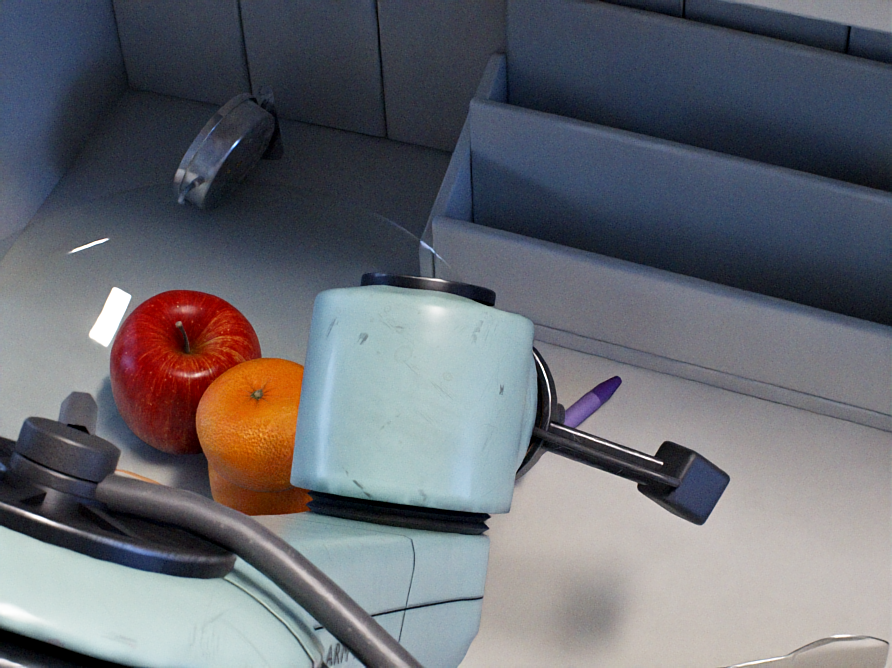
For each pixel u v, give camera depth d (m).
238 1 1.016
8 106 0.962
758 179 0.875
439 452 0.591
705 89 0.920
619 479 0.873
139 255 0.994
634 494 0.866
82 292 0.975
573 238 0.954
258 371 0.798
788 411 0.899
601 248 0.952
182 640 0.230
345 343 0.600
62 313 0.965
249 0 1.008
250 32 1.026
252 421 0.779
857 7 0.592
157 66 1.073
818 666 0.784
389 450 0.590
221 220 1.011
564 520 0.857
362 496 0.592
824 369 0.871
